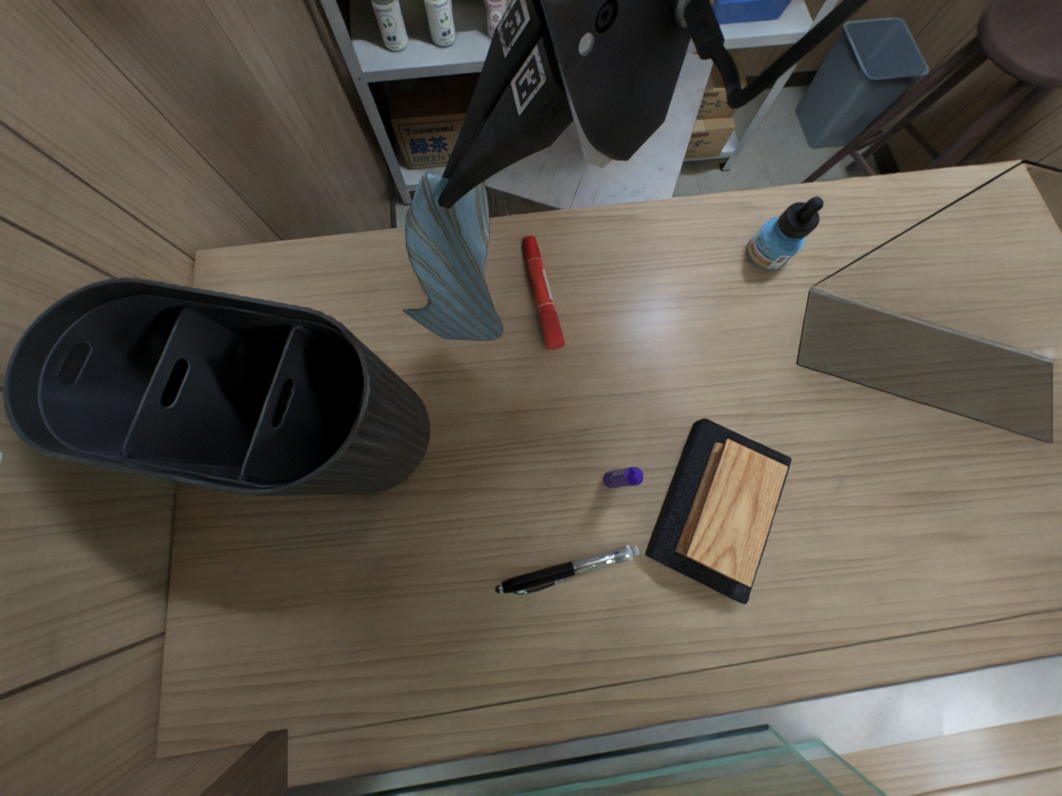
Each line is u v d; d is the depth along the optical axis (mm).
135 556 369
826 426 443
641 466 430
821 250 500
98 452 274
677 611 395
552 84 144
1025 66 950
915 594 401
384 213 1424
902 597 400
